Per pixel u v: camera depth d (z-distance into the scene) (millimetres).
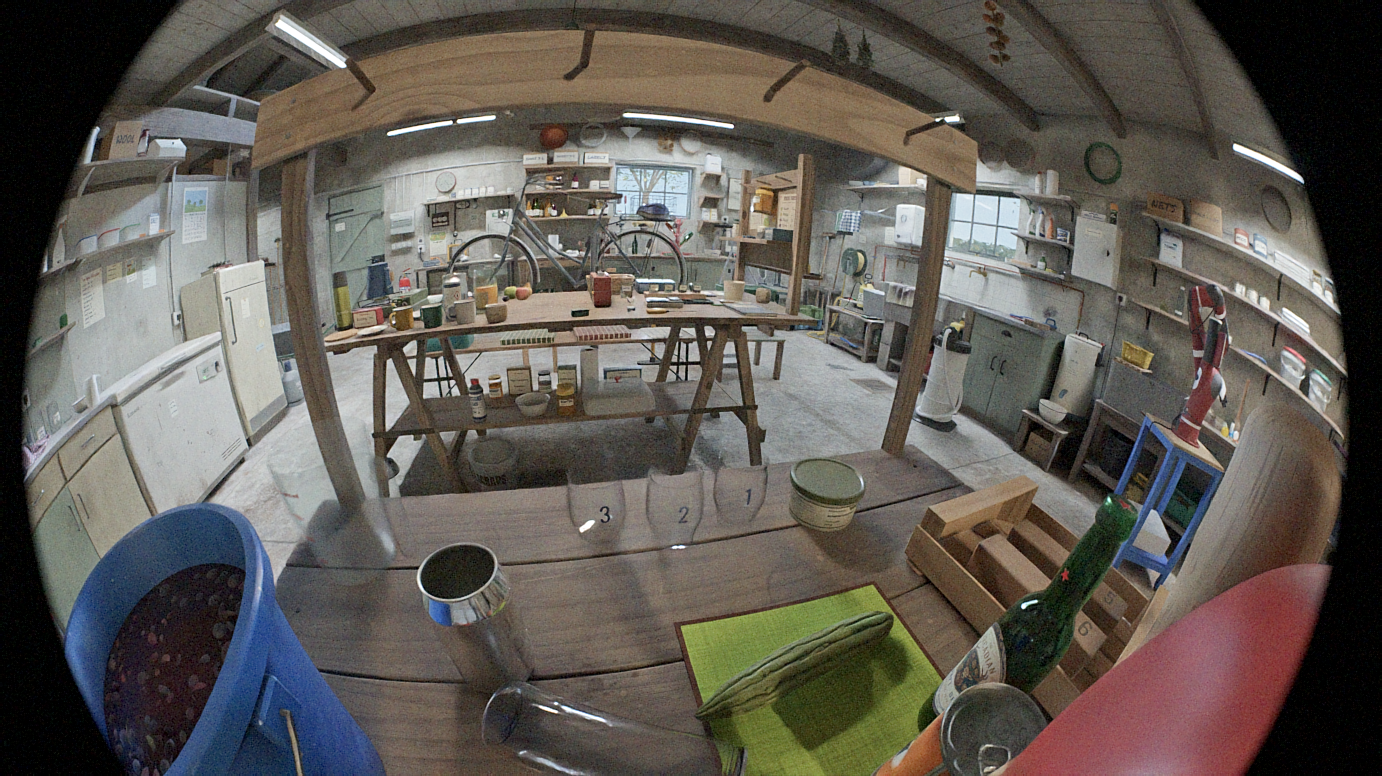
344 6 791
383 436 1415
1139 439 1217
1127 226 1456
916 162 416
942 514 366
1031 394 2221
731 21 1862
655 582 382
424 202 3602
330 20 844
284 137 207
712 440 2275
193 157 1177
